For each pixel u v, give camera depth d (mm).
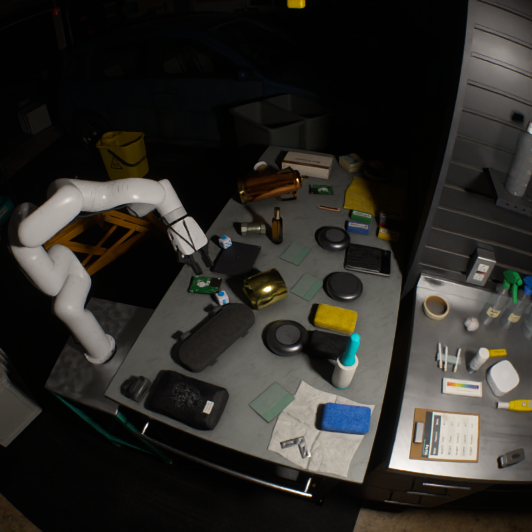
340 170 1680
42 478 1458
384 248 1300
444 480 860
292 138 2168
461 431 781
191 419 865
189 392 917
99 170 3601
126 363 1018
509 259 929
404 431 813
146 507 1411
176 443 1345
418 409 847
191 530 1337
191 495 1467
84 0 4315
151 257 2596
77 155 3961
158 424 1156
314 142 2306
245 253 1285
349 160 1650
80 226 2156
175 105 3027
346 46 4927
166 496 1459
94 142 3794
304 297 1161
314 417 885
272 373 984
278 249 1319
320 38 4791
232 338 1030
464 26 552
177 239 1057
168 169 3460
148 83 2950
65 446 1613
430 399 865
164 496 1459
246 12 4964
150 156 3697
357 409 856
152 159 3643
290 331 1033
